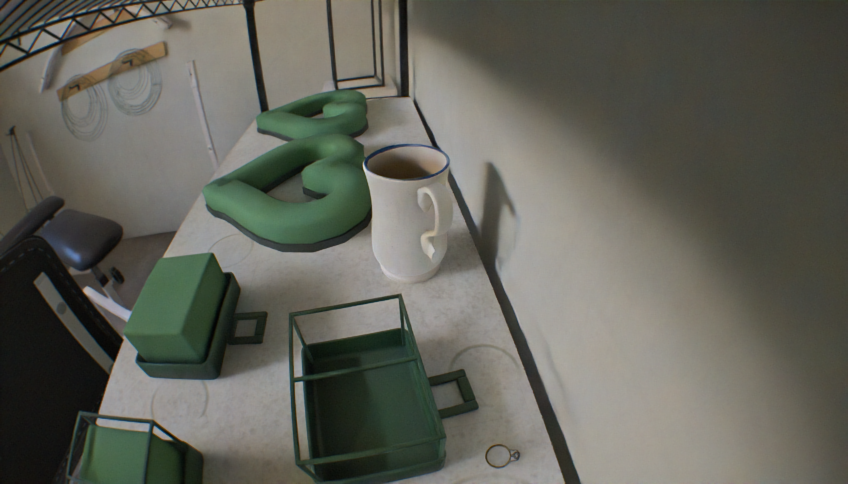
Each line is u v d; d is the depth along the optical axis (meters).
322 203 0.422
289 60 1.392
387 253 0.351
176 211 1.747
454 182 0.579
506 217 0.354
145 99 1.304
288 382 0.281
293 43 1.346
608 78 0.160
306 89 1.498
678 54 0.107
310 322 0.335
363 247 0.426
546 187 0.258
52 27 0.813
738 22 0.071
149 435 0.158
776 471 0.060
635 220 0.159
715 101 0.095
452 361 0.303
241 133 1.563
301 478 0.214
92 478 0.123
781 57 0.058
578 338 0.227
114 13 0.953
